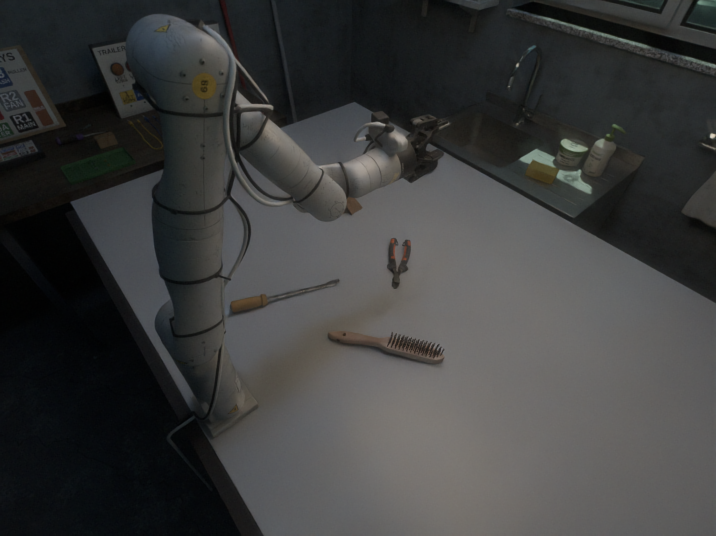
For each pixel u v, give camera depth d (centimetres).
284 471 82.3
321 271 120.4
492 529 76.2
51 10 162.8
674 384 97.8
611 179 163.3
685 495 81.1
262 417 89.8
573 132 183.2
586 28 162.0
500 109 203.8
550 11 177.3
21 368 195.7
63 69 176.1
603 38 156.5
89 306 222.1
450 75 220.4
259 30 222.3
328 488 80.3
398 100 258.6
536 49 165.5
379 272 120.7
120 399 186.2
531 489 81.1
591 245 131.2
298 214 138.3
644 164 168.6
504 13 183.4
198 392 77.9
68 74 178.2
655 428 90.3
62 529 151.2
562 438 88.2
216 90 42.7
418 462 84.1
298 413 90.6
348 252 126.2
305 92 265.6
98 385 190.7
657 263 183.3
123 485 161.8
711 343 106.2
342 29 256.5
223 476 81.6
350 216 138.3
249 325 106.5
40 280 161.3
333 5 242.9
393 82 254.7
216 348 68.5
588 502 79.8
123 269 119.0
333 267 121.7
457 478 82.2
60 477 163.3
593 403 94.0
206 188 49.3
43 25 163.8
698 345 105.7
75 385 190.4
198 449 85.1
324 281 117.7
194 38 39.1
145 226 132.2
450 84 223.1
